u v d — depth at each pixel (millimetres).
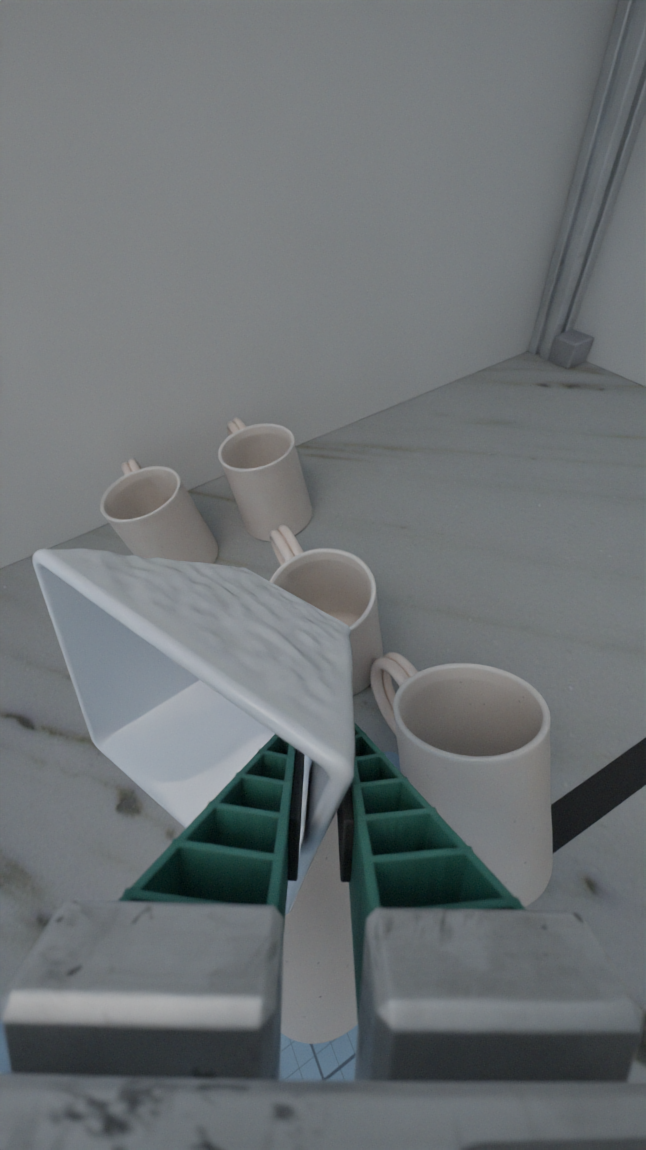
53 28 252
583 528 404
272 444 438
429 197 418
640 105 409
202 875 62
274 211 368
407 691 238
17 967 253
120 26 262
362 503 472
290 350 464
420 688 246
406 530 436
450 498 457
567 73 394
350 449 539
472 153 407
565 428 504
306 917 164
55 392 389
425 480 481
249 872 61
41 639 414
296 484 414
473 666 244
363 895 59
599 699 303
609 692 305
